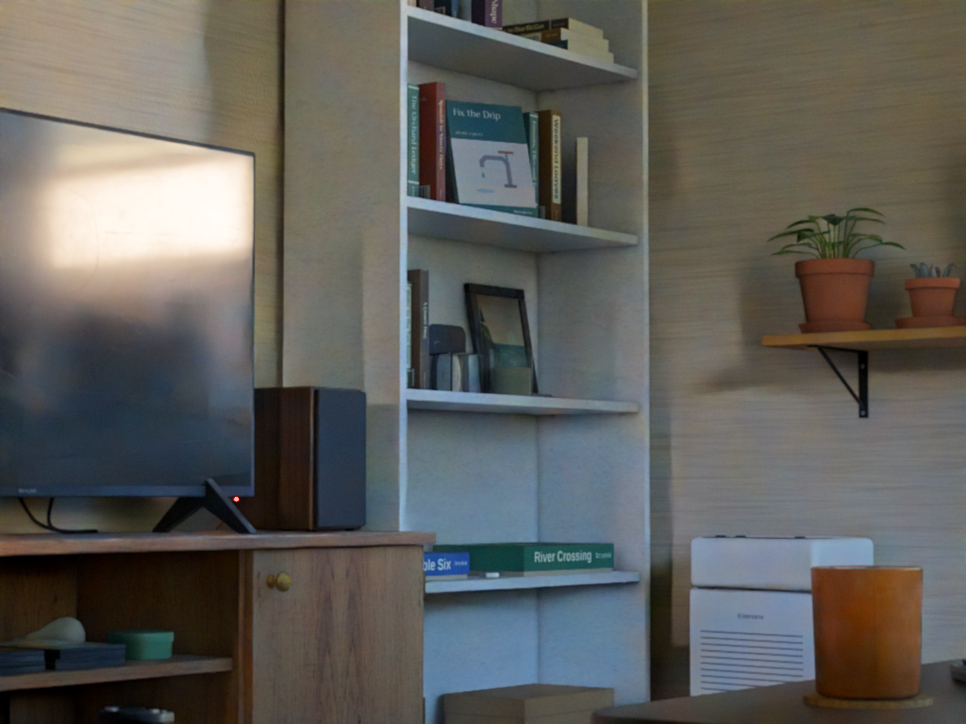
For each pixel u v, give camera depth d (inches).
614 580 172.48
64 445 129.22
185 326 137.56
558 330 181.17
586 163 174.70
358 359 153.61
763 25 176.26
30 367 127.33
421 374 159.42
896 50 169.16
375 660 141.22
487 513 176.09
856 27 171.30
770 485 174.04
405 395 151.74
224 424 140.07
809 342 161.89
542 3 183.60
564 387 180.56
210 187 139.76
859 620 64.28
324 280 155.80
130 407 133.57
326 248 155.82
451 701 168.05
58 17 143.03
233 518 136.99
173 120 151.14
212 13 154.57
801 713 62.50
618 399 177.36
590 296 179.42
